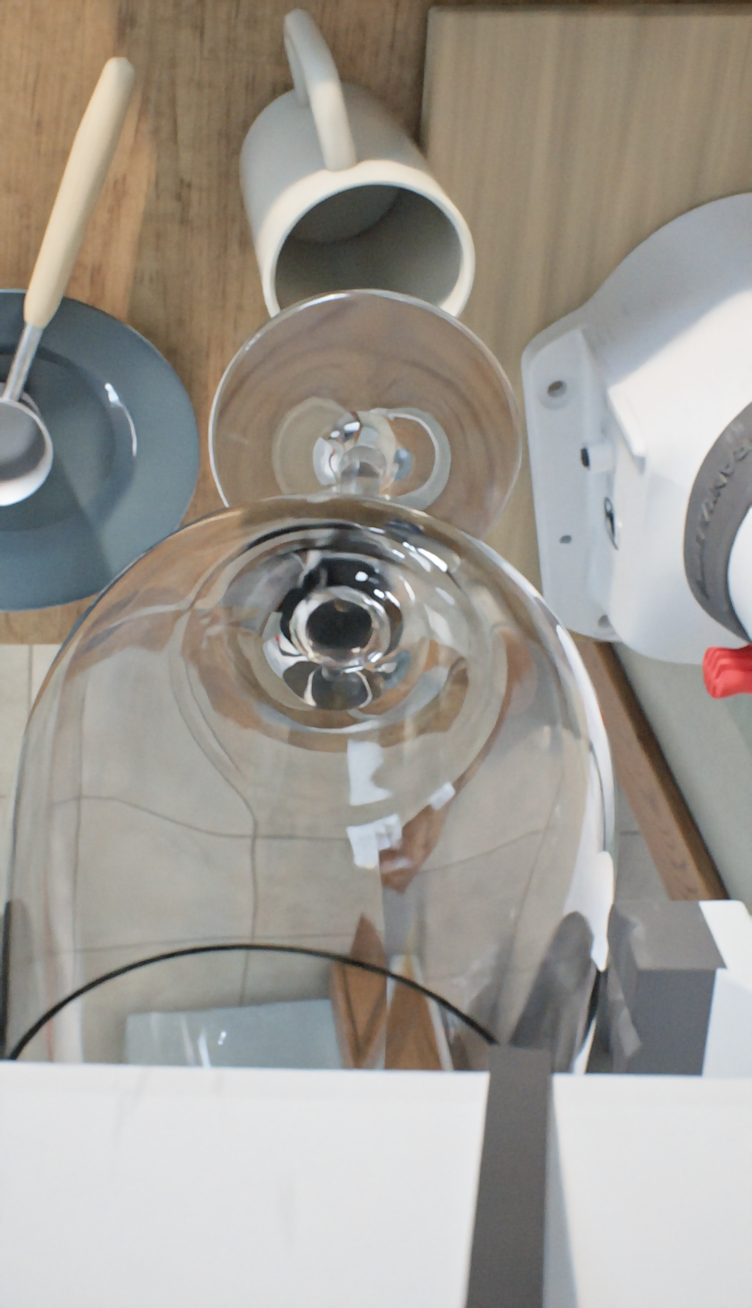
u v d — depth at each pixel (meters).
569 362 0.664
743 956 0.168
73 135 0.587
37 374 0.640
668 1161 0.122
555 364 0.664
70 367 0.638
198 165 0.603
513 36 0.583
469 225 0.628
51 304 0.594
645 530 0.635
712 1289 0.109
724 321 0.606
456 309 0.556
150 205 0.609
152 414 0.652
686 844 1.176
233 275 0.634
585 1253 0.112
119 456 0.669
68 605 0.720
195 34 0.572
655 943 0.171
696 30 0.594
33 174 0.593
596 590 0.742
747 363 0.589
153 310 0.637
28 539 0.685
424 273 0.582
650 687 1.276
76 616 0.725
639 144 0.619
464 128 0.602
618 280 0.648
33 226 0.606
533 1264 0.099
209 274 0.632
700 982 0.167
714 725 1.165
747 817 1.115
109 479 0.676
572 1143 0.123
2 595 0.692
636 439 0.608
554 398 0.677
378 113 0.571
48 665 1.908
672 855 1.198
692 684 1.201
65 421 0.656
